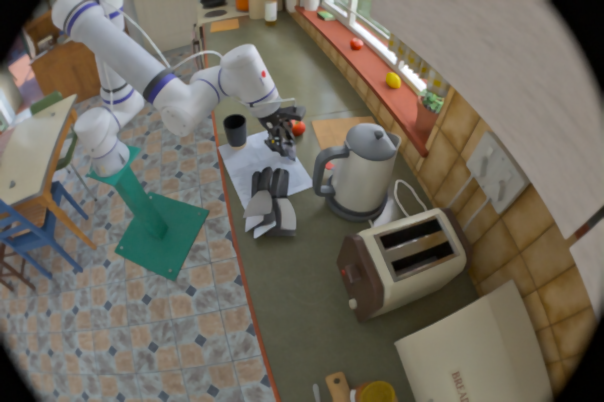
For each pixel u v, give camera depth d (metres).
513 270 0.534
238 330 1.454
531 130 0.175
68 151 1.590
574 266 0.348
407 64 0.678
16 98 2.786
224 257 1.694
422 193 0.864
